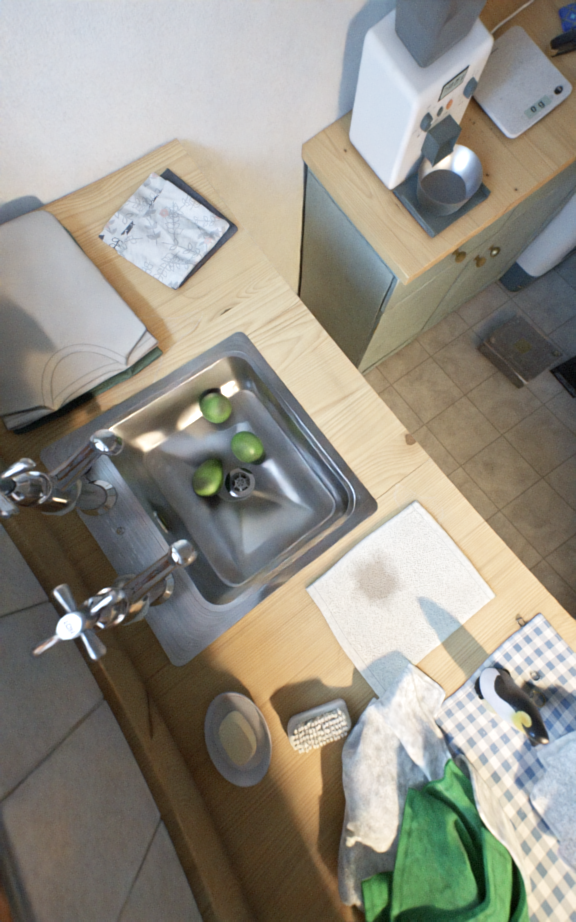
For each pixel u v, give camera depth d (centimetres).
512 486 152.8
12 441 59.4
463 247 100.0
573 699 54.5
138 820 42.1
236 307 65.7
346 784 49.3
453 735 52.9
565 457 156.0
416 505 58.8
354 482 59.6
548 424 158.8
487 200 88.5
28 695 38.9
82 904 34.1
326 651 54.4
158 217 67.7
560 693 54.6
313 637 54.8
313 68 79.8
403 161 81.8
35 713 38.5
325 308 129.4
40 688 40.4
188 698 52.7
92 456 43.5
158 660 53.6
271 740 52.1
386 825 47.1
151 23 60.5
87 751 40.9
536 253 150.5
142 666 53.4
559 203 129.1
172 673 53.3
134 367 61.9
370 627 54.9
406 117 75.0
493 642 55.6
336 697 53.3
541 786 51.2
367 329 114.0
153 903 39.4
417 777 50.2
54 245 61.9
